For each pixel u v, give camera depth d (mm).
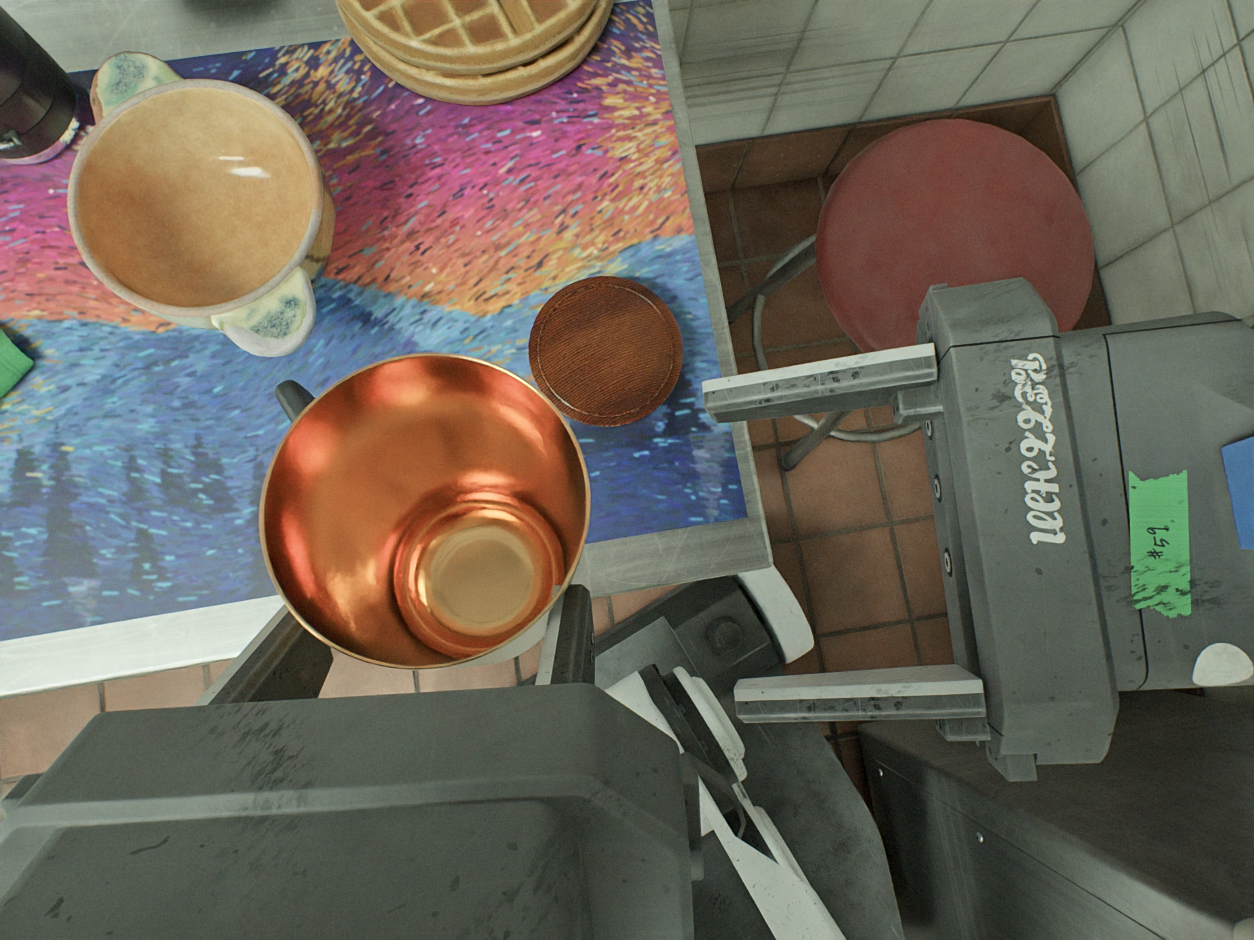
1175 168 1043
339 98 496
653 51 507
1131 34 1081
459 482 284
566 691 140
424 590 295
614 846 125
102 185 430
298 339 410
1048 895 752
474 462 268
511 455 254
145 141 441
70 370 470
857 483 1316
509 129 497
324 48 499
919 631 1290
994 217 874
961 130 887
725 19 942
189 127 448
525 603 296
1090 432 184
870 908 1074
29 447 464
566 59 486
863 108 1192
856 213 871
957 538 219
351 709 140
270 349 409
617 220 492
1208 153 991
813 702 204
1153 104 1062
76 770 132
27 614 453
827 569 1298
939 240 868
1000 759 197
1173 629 177
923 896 1075
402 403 220
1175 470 180
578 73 503
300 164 454
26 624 452
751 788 1088
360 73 498
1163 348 183
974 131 887
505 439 243
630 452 475
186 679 1244
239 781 127
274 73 496
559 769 123
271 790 124
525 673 1262
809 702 204
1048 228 875
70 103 473
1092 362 186
